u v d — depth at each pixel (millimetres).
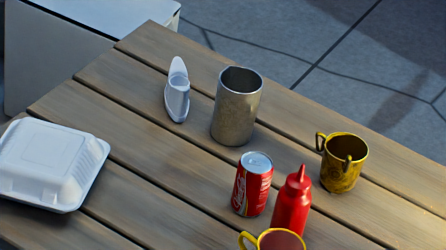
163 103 2273
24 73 3144
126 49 2398
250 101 2124
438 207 2150
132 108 2251
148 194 2059
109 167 2100
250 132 2198
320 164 2197
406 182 2193
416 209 2136
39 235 1939
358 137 2113
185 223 2014
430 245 2065
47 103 2219
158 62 2379
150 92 2295
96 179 2070
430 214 2131
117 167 2104
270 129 2272
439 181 2211
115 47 2406
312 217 2076
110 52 2382
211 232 2006
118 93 2277
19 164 1959
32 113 2194
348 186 2108
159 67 2367
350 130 2295
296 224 1928
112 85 2295
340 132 2116
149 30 2466
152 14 3007
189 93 2312
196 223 2019
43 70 3101
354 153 2135
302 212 1911
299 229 1942
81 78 2297
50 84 3120
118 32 2919
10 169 1947
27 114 2184
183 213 2034
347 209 2107
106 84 2294
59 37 2998
